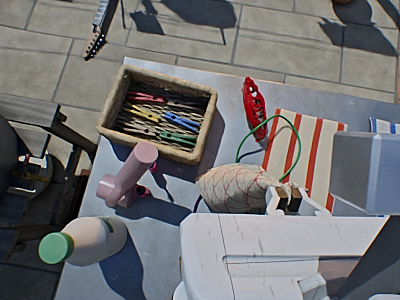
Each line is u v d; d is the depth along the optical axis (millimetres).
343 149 96
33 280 1255
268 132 567
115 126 562
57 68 1513
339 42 1548
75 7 1610
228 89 591
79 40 1557
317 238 200
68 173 1202
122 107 571
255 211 521
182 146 553
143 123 562
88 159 1392
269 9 1604
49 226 1113
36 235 1013
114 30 1572
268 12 1597
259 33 1564
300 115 573
